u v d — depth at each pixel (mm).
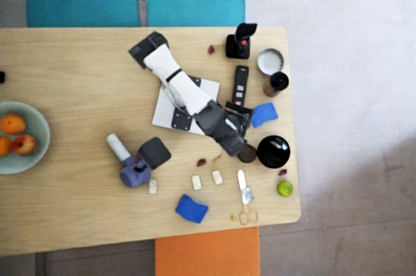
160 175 1279
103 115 1264
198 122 911
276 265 2054
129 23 1595
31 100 1227
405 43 2335
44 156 1218
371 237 2172
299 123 2156
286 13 2206
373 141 2232
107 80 1277
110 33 1294
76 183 1228
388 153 2243
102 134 1257
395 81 2297
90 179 1237
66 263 1862
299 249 2086
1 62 1221
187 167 1299
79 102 1254
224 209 1309
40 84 1237
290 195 1358
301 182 2125
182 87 901
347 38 2265
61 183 1220
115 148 1221
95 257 1889
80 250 1880
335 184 2162
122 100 1280
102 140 1256
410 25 2354
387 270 2171
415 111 2303
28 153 1169
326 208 2138
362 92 2249
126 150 1240
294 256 2077
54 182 1216
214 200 1305
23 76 1229
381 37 2308
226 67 1359
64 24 1546
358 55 2267
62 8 1552
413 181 2255
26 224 1190
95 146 1250
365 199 2187
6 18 1611
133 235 1245
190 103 903
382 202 2205
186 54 1336
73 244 1209
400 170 2246
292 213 1353
